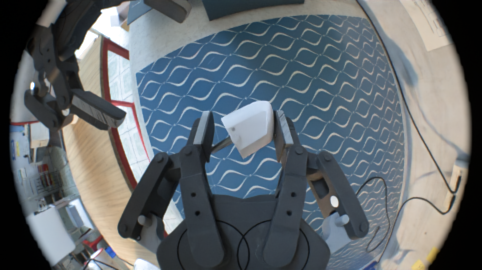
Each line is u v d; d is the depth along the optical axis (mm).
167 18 209
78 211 975
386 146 205
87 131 279
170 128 220
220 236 52
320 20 195
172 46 213
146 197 61
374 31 187
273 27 202
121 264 834
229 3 168
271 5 190
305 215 221
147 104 219
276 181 218
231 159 219
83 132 281
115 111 65
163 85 216
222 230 54
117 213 292
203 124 102
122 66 1026
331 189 66
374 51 191
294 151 82
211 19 196
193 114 217
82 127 280
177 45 212
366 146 208
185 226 54
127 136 1065
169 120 219
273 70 207
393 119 199
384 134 203
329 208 67
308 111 209
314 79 205
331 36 197
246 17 204
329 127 209
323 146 212
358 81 200
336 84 204
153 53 215
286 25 200
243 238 51
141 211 56
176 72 214
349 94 203
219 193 224
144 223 52
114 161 278
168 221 1104
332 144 211
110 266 150
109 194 288
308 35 200
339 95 205
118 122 63
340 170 70
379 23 184
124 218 51
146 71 215
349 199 57
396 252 170
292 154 81
